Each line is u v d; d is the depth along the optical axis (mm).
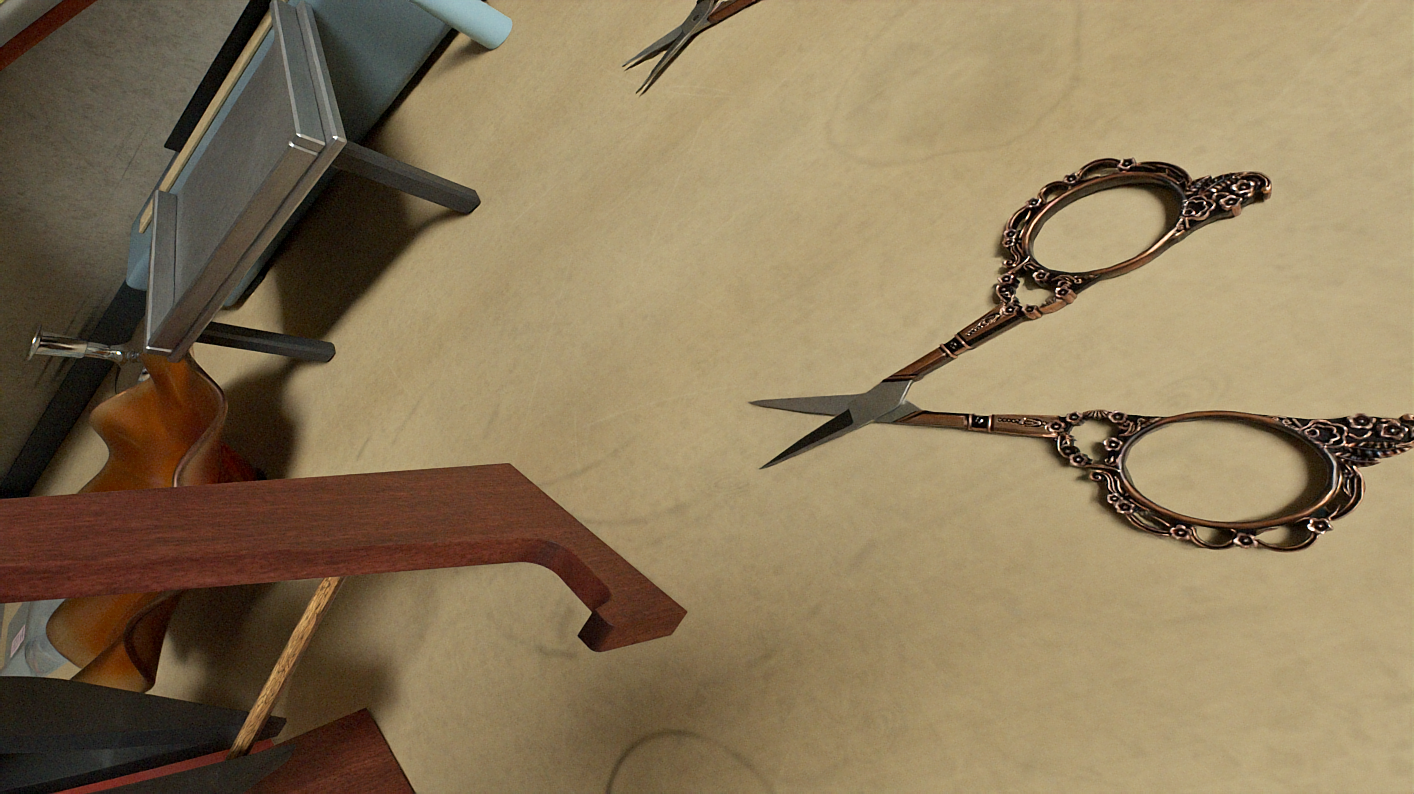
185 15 464
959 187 162
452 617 246
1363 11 121
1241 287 123
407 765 242
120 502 136
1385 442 103
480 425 262
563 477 226
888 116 180
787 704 159
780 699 160
